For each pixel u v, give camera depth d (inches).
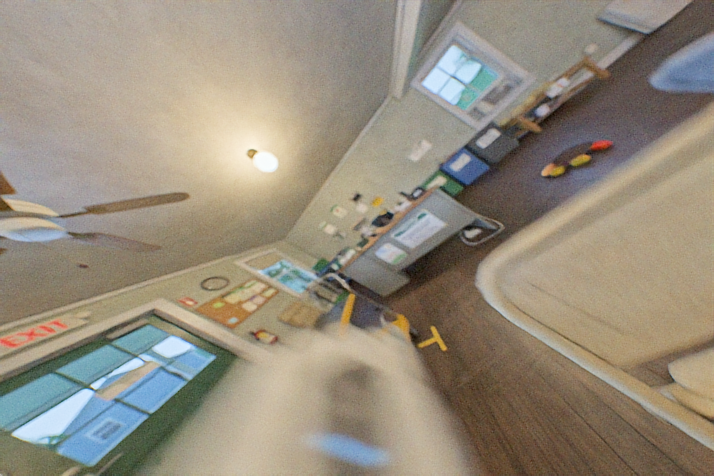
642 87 47.17
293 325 84.71
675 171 5.34
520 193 52.24
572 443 14.93
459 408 22.78
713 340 13.80
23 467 31.93
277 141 63.07
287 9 36.56
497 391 21.24
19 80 22.10
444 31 85.23
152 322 60.53
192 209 57.97
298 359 2.52
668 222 5.26
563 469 14.34
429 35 84.11
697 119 28.71
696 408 4.75
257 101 46.62
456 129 102.15
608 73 69.77
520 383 20.25
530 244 6.69
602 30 76.04
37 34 20.87
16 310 41.86
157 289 68.15
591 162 39.65
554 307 6.31
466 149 94.04
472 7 80.11
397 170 118.89
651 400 4.94
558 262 6.40
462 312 34.38
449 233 50.56
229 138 48.69
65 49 22.76
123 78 27.86
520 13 78.24
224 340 64.52
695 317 4.88
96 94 27.13
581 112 63.64
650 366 14.96
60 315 48.74
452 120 100.58
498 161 94.02
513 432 17.83
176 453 41.36
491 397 21.23
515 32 81.04
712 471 10.73
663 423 12.83
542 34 79.77
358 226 145.03
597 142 39.92
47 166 28.91
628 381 5.19
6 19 19.17
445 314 37.36
